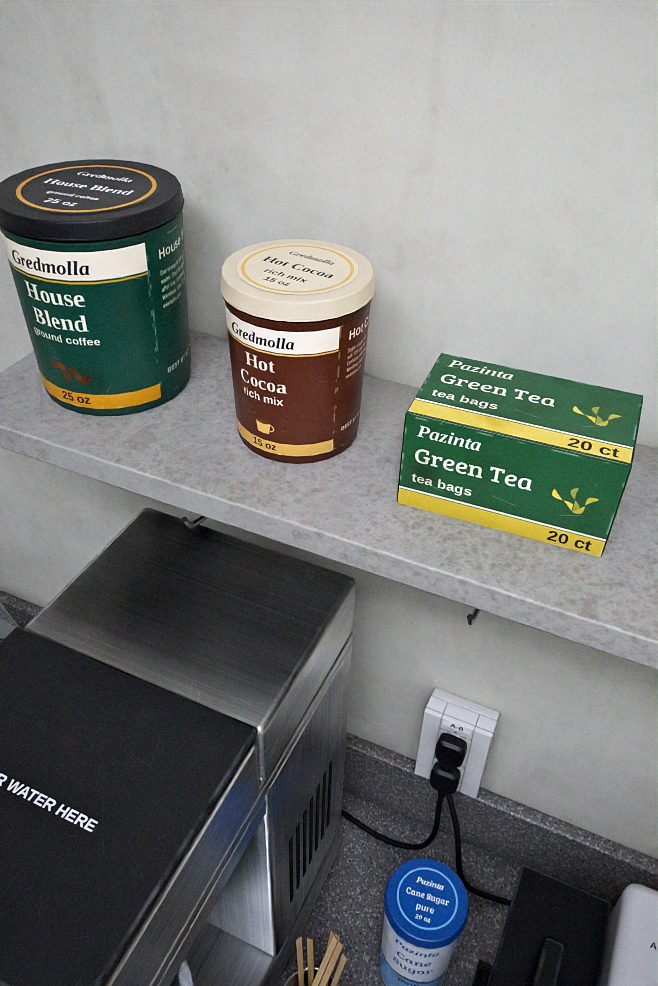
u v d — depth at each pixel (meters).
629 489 0.544
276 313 0.479
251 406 0.538
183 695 0.563
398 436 0.586
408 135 0.529
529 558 0.490
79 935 0.432
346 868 0.942
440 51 0.491
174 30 0.555
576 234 0.520
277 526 0.519
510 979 0.615
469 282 0.570
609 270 0.524
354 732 0.965
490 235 0.544
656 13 0.435
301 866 0.774
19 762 0.511
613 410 0.487
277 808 0.631
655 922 0.612
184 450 0.567
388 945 0.784
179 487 0.538
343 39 0.511
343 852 0.956
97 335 0.551
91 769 0.508
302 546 0.520
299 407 0.525
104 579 0.647
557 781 0.854
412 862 0.782
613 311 0.538
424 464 0.500
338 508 0.522
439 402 0.490
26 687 0.555
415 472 0.506
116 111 0.612
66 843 0.471
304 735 0.643
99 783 0.501
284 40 0.527
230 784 0.513
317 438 0.544
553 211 0.517
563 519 0.485
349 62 0.518
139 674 0.576
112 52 0.585
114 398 0.586
